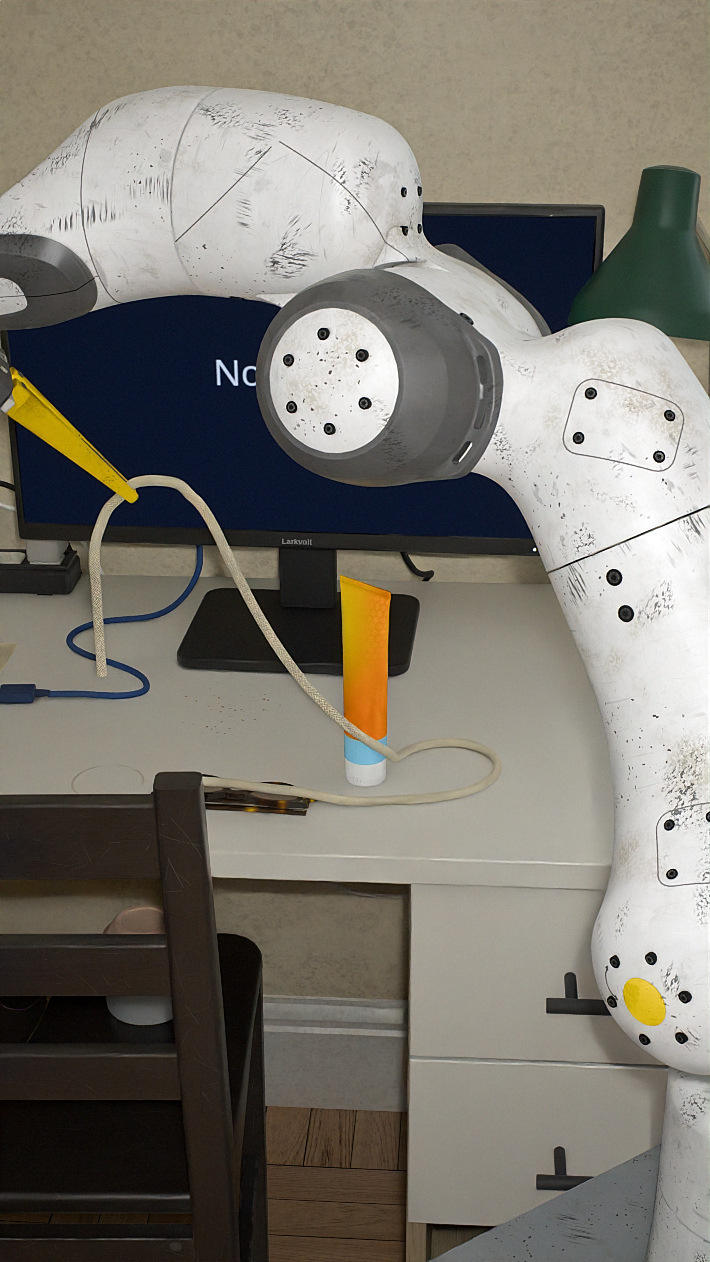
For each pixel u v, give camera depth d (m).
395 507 1.506
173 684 1.501
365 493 1.503
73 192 0.849
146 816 1.057
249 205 0.820
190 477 1.515
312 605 1.622
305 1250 1.848
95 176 0.847
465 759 1.366
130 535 1.547
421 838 1.251
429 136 1.587
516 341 0.803
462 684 1.497
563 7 1.530
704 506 0.762
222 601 1.642
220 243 0.836
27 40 1.576
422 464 0.772
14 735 1.410
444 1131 1.347
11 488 1.689
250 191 0.818
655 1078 1.309
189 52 1.571
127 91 1.590
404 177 0.828
